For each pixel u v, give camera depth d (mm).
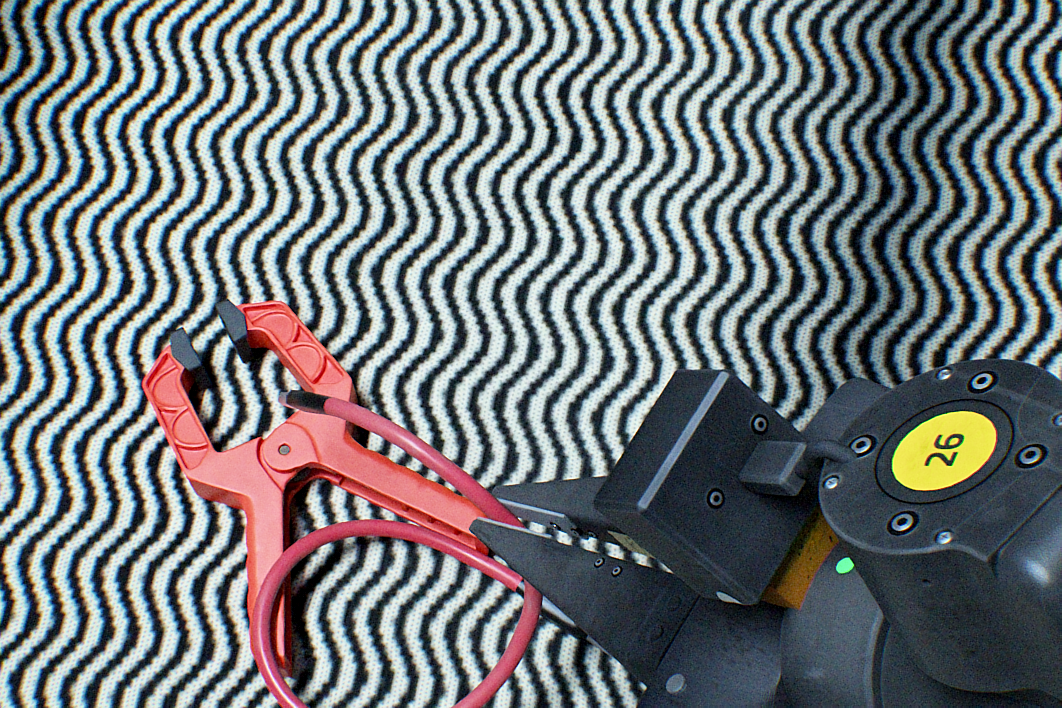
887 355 771
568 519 635
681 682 546
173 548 753
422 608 742
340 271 790
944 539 436
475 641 737
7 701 734
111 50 828
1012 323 775
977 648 453
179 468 764
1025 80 811
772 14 825
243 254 794
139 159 810
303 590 746
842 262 786
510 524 658
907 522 444
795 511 513
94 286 791
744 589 506
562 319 781
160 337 783
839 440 475
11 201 805
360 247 794
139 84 822
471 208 798
